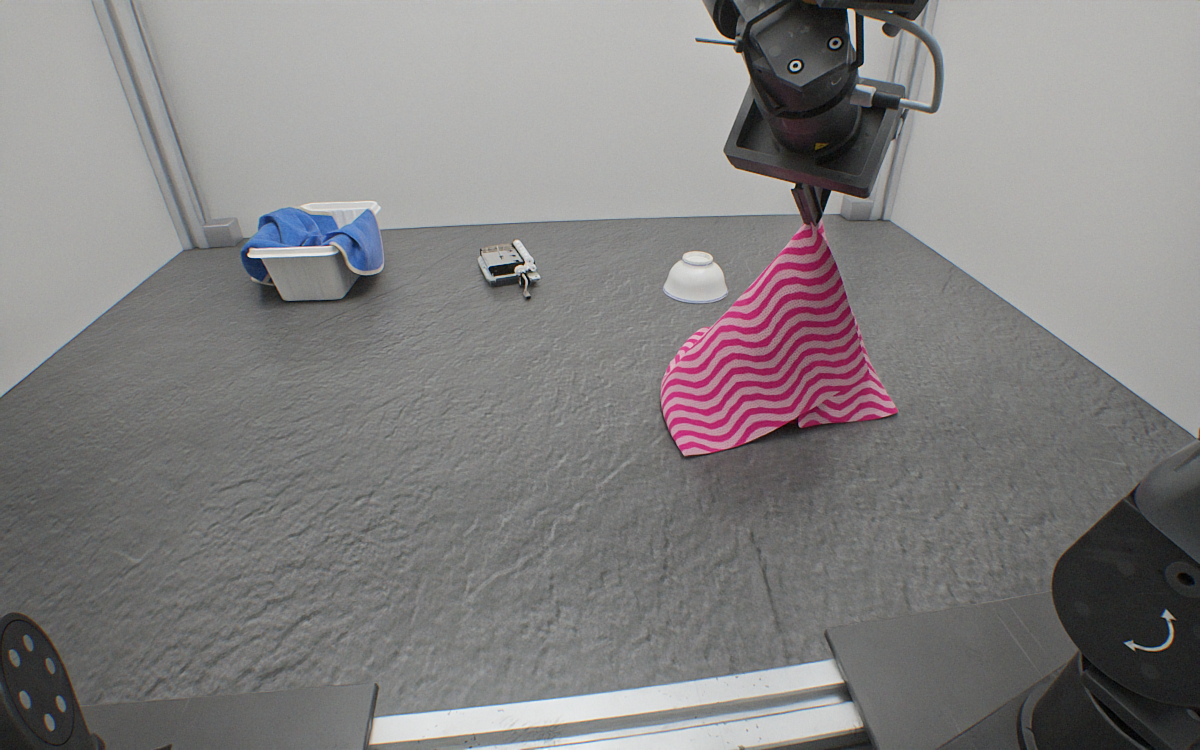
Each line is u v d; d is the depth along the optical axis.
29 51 0.613
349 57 0.827
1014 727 0.267
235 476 0.481
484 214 0.982
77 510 0.443
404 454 0.510
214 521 0.439
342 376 0.608
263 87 0.829
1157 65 0.547
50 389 0.579
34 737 0.159
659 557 0.424
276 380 0.600
